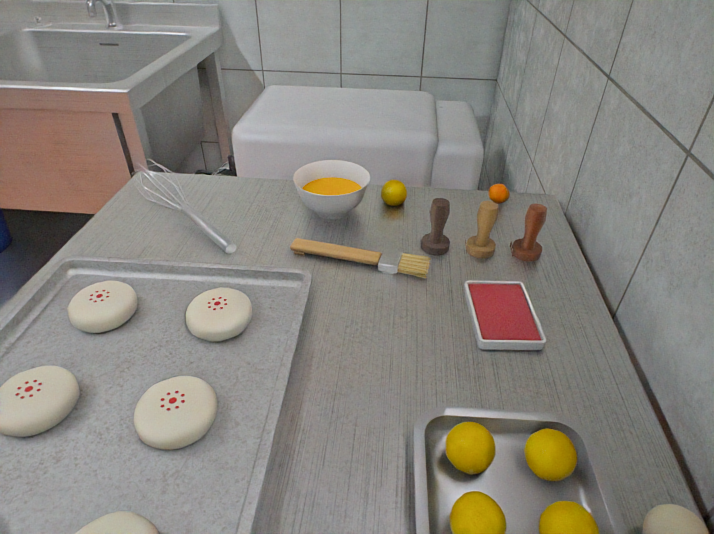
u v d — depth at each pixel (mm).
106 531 329
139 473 390
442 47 1439
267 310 544
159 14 1423
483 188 1578
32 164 1103
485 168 1566
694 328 442
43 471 390
